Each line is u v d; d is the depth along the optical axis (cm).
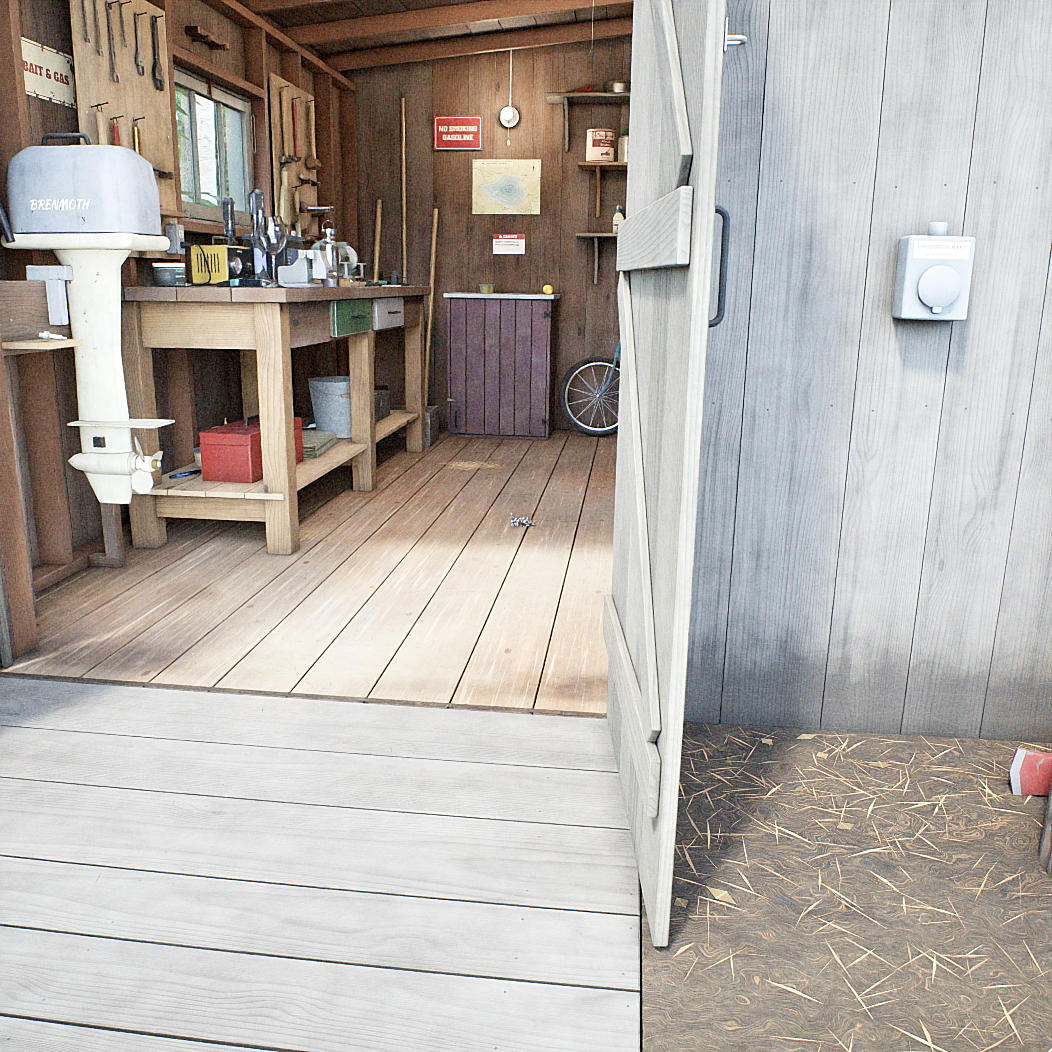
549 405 560.8
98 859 150.9
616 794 173.8
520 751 189.3
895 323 177.4
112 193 240.0
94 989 122.8
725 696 200.3
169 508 324.4
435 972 128.5
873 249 174.6
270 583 291.0
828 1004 122.4
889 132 169.2
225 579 294.1
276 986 124.4
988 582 187.8
